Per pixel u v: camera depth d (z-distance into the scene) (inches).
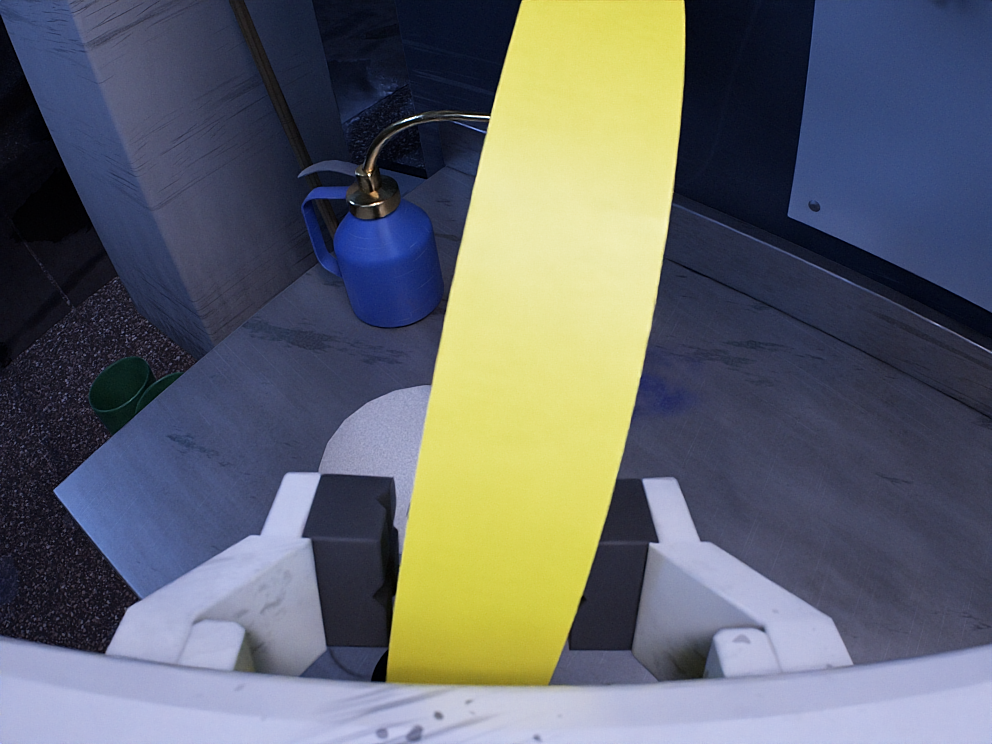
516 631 3.16
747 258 23.97
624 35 3.12
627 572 3.75
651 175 2.89
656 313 24.88
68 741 1.99
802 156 20.53
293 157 64.65
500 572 3.03
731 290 25.23
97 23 44.87
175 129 54.18
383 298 24.46
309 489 4.02
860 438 21.04
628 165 2.89
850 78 17.89
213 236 61.76
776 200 22.75
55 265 89.18
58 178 103.32
